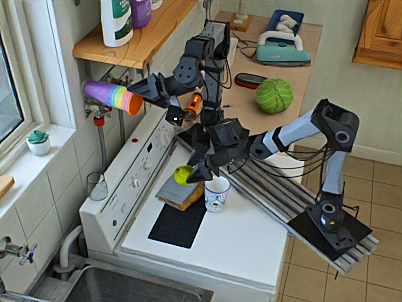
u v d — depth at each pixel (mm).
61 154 1438
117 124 1793
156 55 2040
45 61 1339
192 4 1634
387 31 2577
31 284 1415
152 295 1513
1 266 1257
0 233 1223
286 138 1333
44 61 1340
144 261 1503
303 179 3114
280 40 2602
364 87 2979
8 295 1169
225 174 1732
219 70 1619
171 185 1678
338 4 2707
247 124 2046
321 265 2597
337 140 1262
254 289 1431
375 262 2622
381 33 2593
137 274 1487
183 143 1876
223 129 1401
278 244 1515
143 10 1441
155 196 1657
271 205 1587
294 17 2788
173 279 1519
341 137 1260
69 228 1591
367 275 2557
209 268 1439
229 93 2226
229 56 2321
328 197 1411
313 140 3319
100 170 1732
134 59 1322
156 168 1784
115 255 1528
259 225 1573
